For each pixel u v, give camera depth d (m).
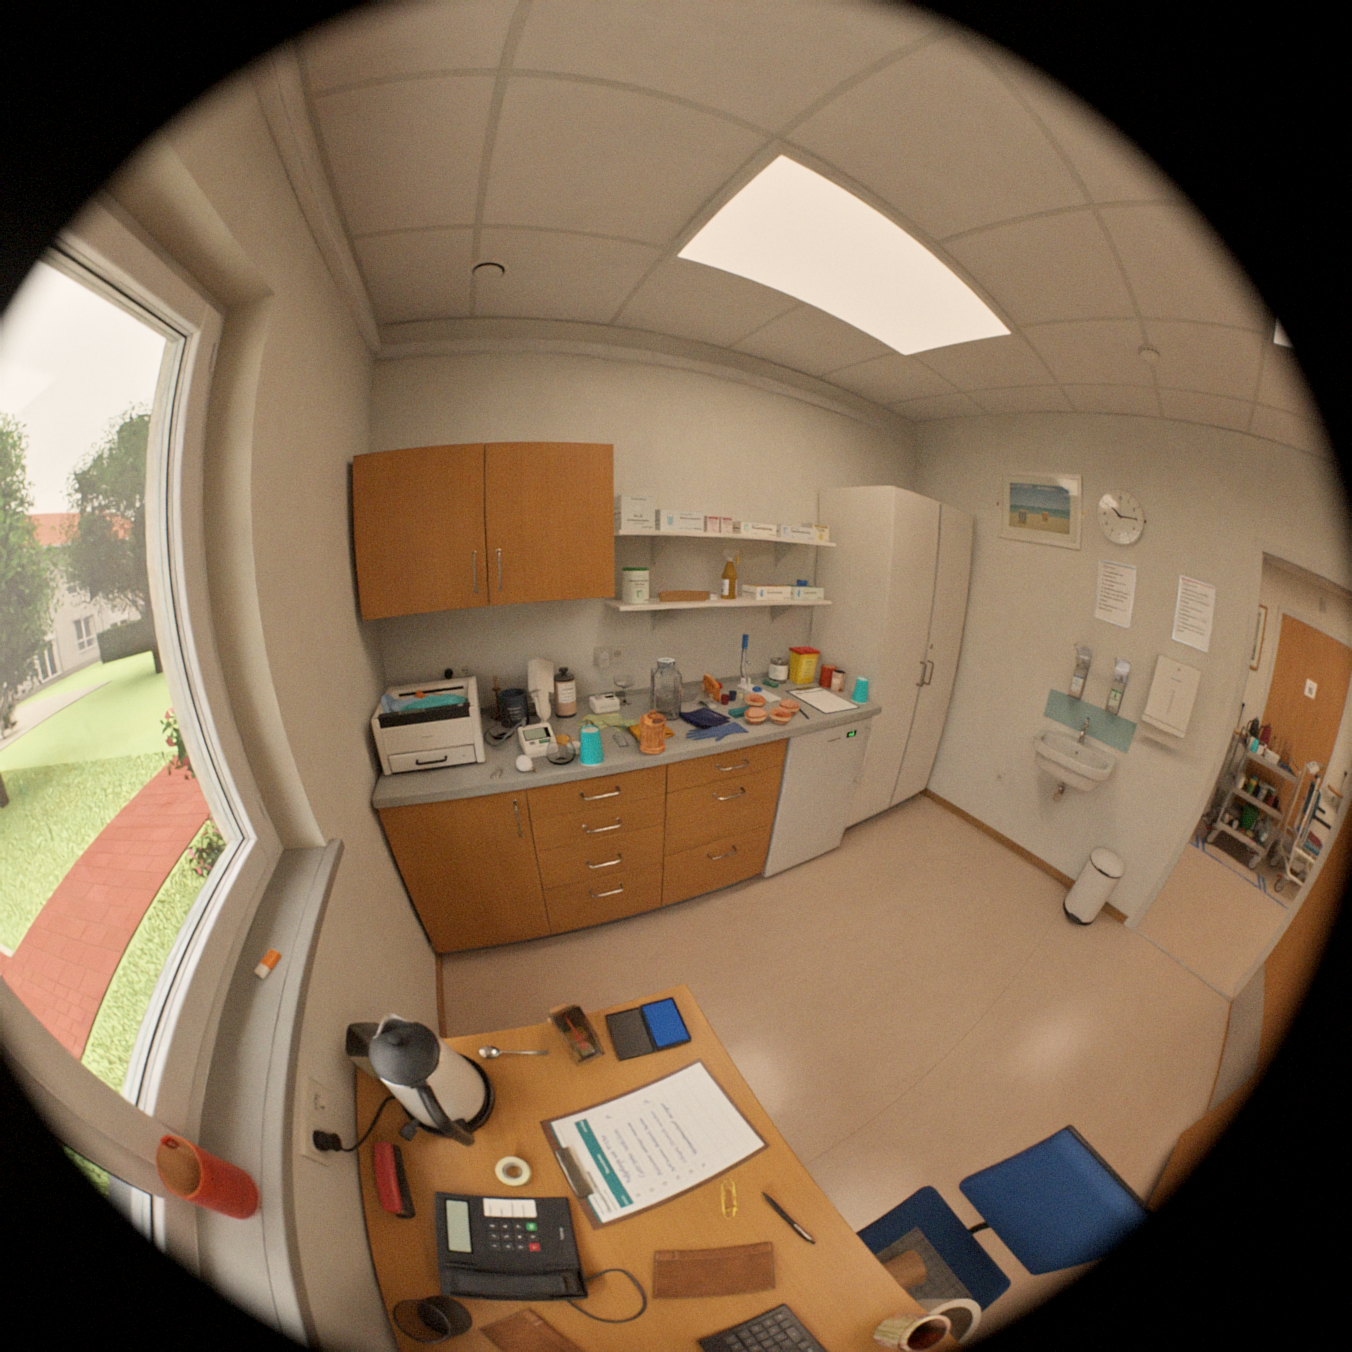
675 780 1.516
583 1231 0.252
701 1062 0.573
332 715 0.933
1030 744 1.773
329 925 0.644
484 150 0.360
